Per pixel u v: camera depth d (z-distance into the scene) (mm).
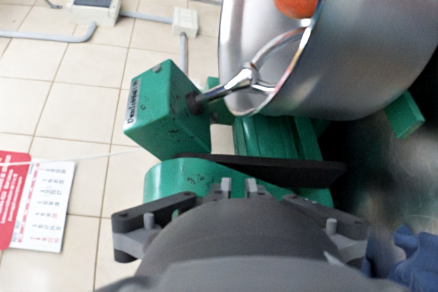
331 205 636
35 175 666
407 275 380
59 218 625
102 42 1002
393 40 313
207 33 1174
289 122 722
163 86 494
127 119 499
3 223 581
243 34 664
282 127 653
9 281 527
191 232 84
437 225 412
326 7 281
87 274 583
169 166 465
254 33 666
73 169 700
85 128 788
